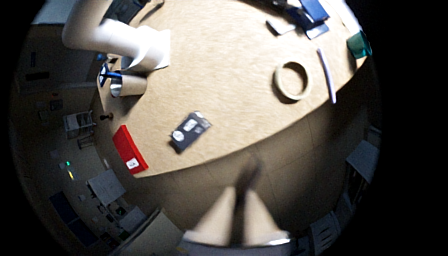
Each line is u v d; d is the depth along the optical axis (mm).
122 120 433
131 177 1980
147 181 1741
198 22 243
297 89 185
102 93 492
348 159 377
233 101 252
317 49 131
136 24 328
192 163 325
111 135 1985
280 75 183
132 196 2282
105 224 1451
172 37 280
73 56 907
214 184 1206
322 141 642
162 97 326
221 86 256
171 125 330
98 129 2316
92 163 2259
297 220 754
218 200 1228
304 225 665
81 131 2333
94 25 102
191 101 292
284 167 858
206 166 1203
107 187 1979
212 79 261
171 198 1582
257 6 171
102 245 821
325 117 608
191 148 317
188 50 270
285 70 189
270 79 209
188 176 1331
